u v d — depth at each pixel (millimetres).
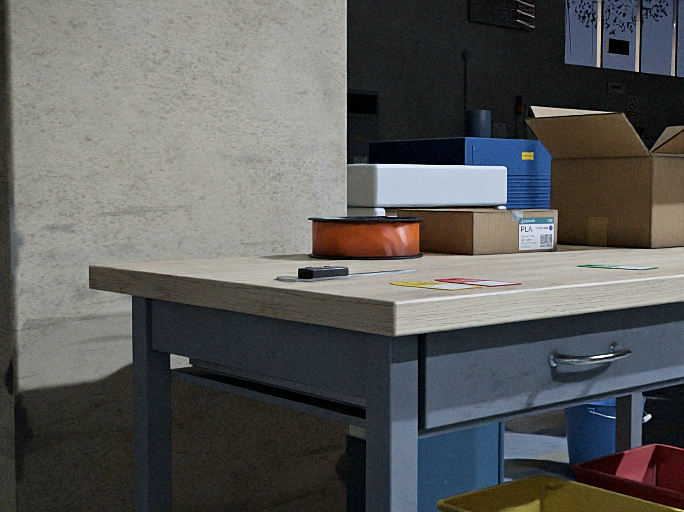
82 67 1772
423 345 1213
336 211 2144
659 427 4315
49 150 1742
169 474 1640
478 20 11231
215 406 1979
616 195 2095
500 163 5116
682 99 13846
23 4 1701
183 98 1900
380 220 1726
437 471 2818
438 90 10958
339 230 1744
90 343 1807
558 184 2205
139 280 1510
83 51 1772
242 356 1420
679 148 2057
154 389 1615
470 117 5435
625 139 2030
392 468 1188
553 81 12143
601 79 12717
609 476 2024
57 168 1752
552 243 1960
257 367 1394
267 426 2059
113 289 1572
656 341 1507
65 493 1792
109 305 1826
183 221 1913
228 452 2003
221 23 1944
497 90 11540
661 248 2064
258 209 2019
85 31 1772
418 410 1225
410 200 2703
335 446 2174
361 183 2663
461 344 1247
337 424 2175
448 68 11035
